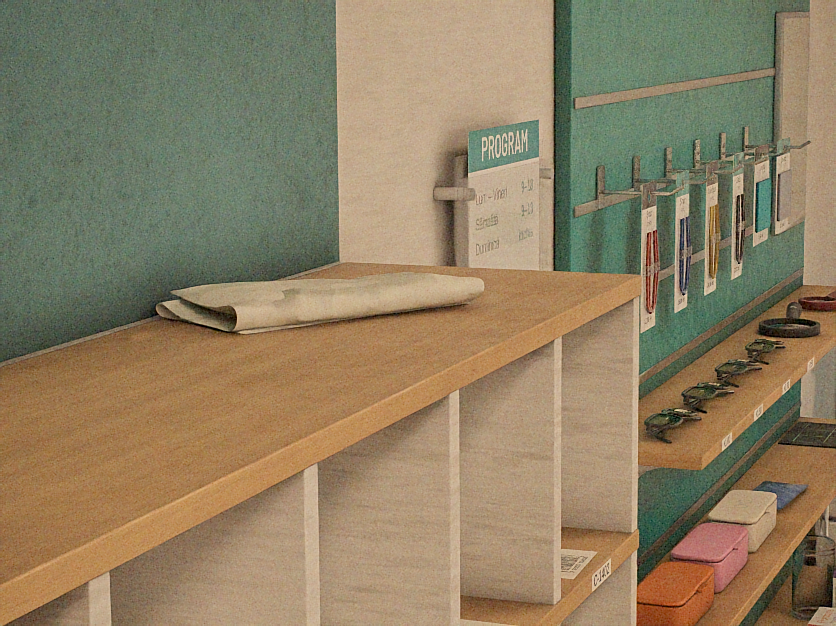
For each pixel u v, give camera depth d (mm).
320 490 1179
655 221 2255
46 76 1195
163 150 1335
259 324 1258
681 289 2371
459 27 1855
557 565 1354
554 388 1328
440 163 1827
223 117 1415
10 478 871
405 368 1129
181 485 855
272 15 1481
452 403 1143
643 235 2209
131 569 1000
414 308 1330
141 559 997
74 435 958
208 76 1390
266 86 1478
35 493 843
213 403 1033
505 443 1347
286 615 970
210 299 1292
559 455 1346
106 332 1265
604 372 1524
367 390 1065
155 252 1332
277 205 1506
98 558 771
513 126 1931
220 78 1407
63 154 1217
